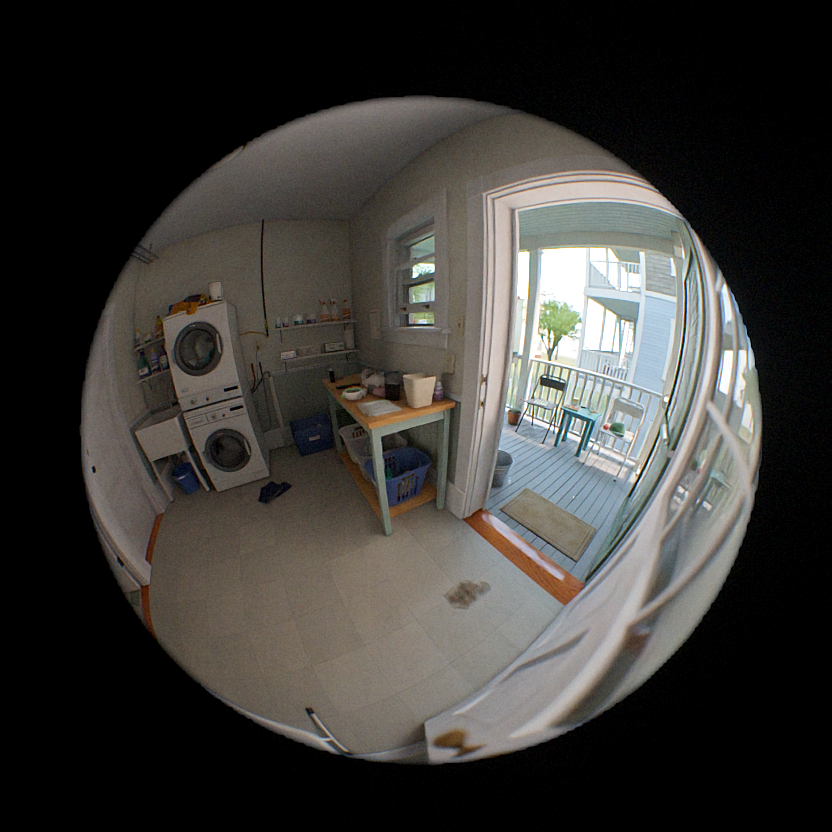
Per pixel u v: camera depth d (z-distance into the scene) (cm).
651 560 28.1
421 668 73.3
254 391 214.8
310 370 247.8
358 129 50.0
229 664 50.8
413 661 76.7
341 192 131.4
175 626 51.3
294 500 178.0
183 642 44.3
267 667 59.6
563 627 59.1
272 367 221.8
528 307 267.1
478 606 103.4
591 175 32.5
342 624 92.5
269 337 207.5
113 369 73.6
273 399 230.5
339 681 63.2
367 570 125.2
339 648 79.9
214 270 142.0
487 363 114.0
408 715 49.5
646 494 76.0
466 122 44.9
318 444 246.3
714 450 19.4
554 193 56.6
